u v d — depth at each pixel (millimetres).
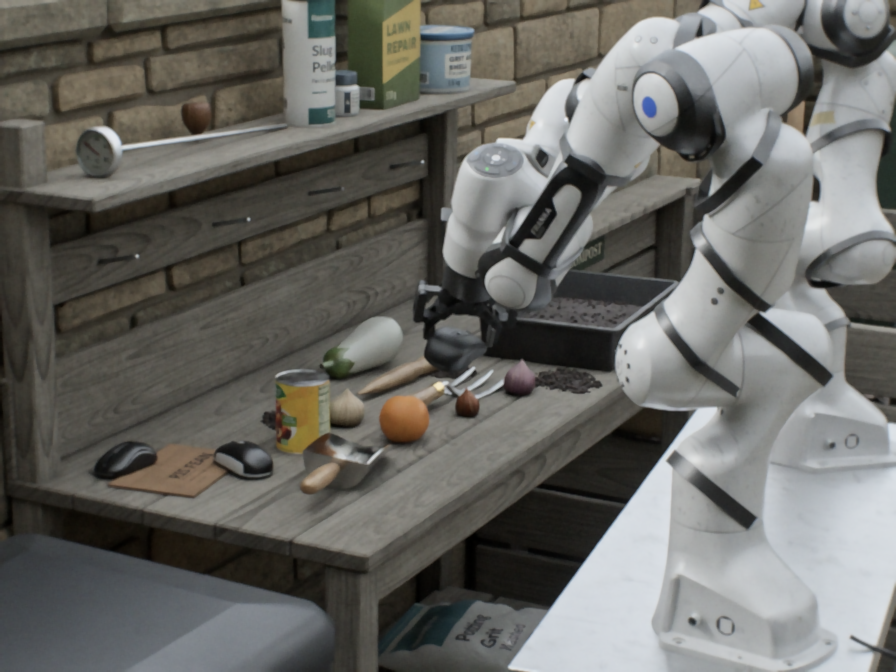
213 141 2733
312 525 2360
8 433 2481
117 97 2622
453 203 2362
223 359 2914
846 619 2266
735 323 2057
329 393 2891
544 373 2998
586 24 4074
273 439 2684
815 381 2140
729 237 2011
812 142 2745
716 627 2162
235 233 2897
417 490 2480
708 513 2152
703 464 2144
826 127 2736
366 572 2269
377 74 3026
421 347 3146
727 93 1960
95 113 2603
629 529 2545
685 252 4563
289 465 2570
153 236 2704
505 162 2306
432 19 3441
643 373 2092
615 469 3658
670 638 2185
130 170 2506
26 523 2512
